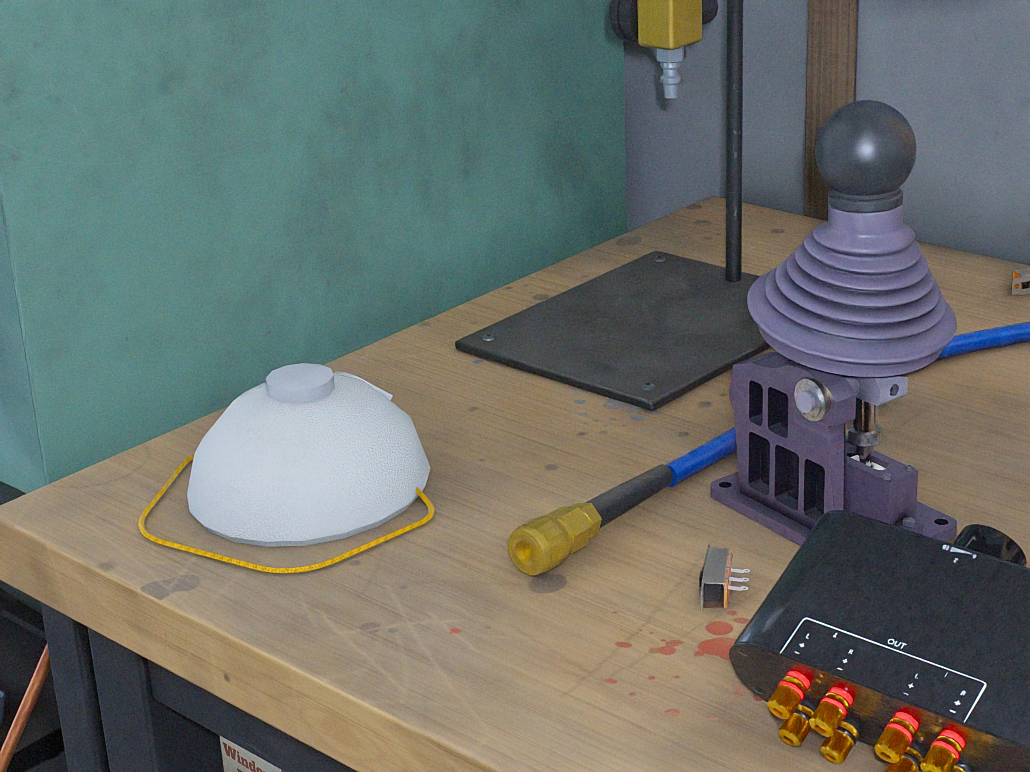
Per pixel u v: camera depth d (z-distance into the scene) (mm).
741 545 881
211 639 839
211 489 909
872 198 821
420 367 1092
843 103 1268
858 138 807
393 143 1168
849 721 721
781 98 1305
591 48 1290
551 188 1295
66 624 1077
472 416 1027
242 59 1061
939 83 1217
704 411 1020
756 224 1297
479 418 1024
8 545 941
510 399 1045
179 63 1029
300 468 897
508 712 763
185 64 1032
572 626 821
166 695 953
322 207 1136
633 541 890
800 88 1292
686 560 871
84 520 934
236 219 1087
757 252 1245
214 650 840
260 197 1097
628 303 1153
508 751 738
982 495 917
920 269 838
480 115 1222
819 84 1276
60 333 1013
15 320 998
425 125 1186
